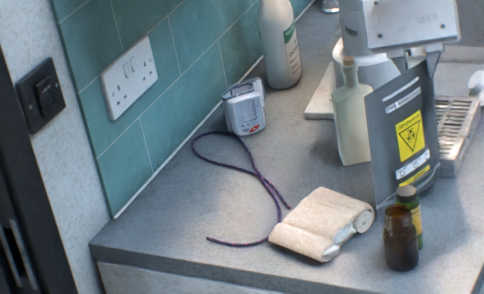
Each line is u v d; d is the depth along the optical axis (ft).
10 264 5.096
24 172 4.850
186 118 6.191
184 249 5.243
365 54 6.068
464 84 6.242
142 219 5.545
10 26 4.716
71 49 5.107
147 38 5.664
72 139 5.224
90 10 5.217
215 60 6.446
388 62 6.054
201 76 6.306
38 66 4.893
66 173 5.206
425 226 5.076
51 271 5.113
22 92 4.790
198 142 6.165
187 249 5.239
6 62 4.715
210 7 6.324
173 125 6.062
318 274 4.889
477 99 5.841
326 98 6.275
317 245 4.925
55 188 5.137
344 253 4.996
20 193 4.839
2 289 5.175
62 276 5.199
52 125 5.066
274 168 5.771
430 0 4.952
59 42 5.052
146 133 5.805
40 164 5.011
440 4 4.937
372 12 5.034
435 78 6.367
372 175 5.547
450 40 4.967
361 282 4.785
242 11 6.710
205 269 5.137
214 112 6.458
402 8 4.991
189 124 6.231
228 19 6.548
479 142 5.655
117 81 5.443
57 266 5.153
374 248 4.991
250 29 6.837
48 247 5.072
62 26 5.024
